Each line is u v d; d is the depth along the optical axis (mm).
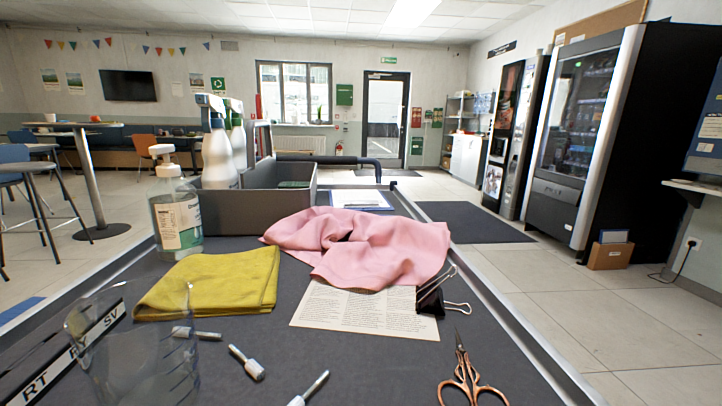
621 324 1733
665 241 2439
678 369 1423
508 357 289
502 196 3589
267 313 344
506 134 3454
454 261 478
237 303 344
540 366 281
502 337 316
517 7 4020
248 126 581
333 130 6376
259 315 341
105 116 5867
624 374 1387
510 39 4776
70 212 3380
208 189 527
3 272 1978
